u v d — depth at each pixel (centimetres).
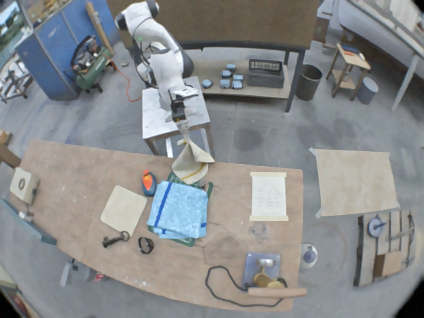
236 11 124.5
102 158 103.0
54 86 255.6
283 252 69.5
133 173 96.0
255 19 127.4
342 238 138.4
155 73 60.6
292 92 187.2
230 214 80.8
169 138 196.6
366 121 195.7
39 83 250.1
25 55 188.7
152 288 66.9
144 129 124.5
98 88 268.0
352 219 144.9
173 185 86.8
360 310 91.4
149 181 88.3
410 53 122.7
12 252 148.6
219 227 78.5
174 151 176.3
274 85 203.3
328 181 167.9
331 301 109.2
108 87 280.2
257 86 209.4
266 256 68.8
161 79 60.6
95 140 228.0
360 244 130.4
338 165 174.1
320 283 121.9
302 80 199.5
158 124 125.1
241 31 139.3
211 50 293.0
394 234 113.1
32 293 119.2
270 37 138.3
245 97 232.7
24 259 146.1
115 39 350.9
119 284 140.2
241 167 91.1
